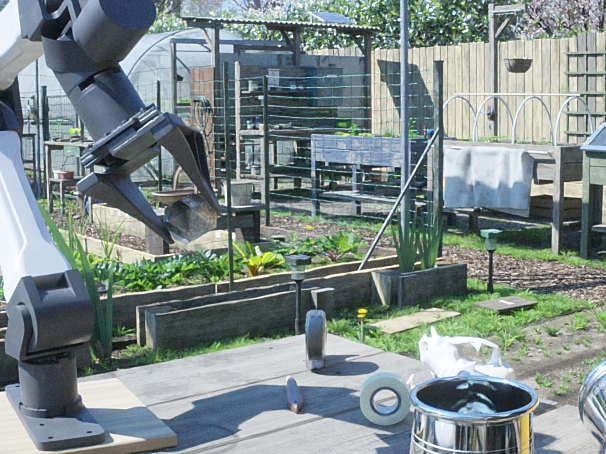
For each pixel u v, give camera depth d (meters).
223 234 6.538
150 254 5.530
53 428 0.874
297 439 0.919
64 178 9.116
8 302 0.910
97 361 3.915
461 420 0.564
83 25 0.751
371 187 11.069
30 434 0.869
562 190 6.435
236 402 1.035
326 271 5.111
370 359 1.207
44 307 0.874
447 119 11.319
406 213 5.036
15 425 0.906
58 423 0.889
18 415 0.928
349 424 0.961
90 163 0.766
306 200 10.295
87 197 8.901
